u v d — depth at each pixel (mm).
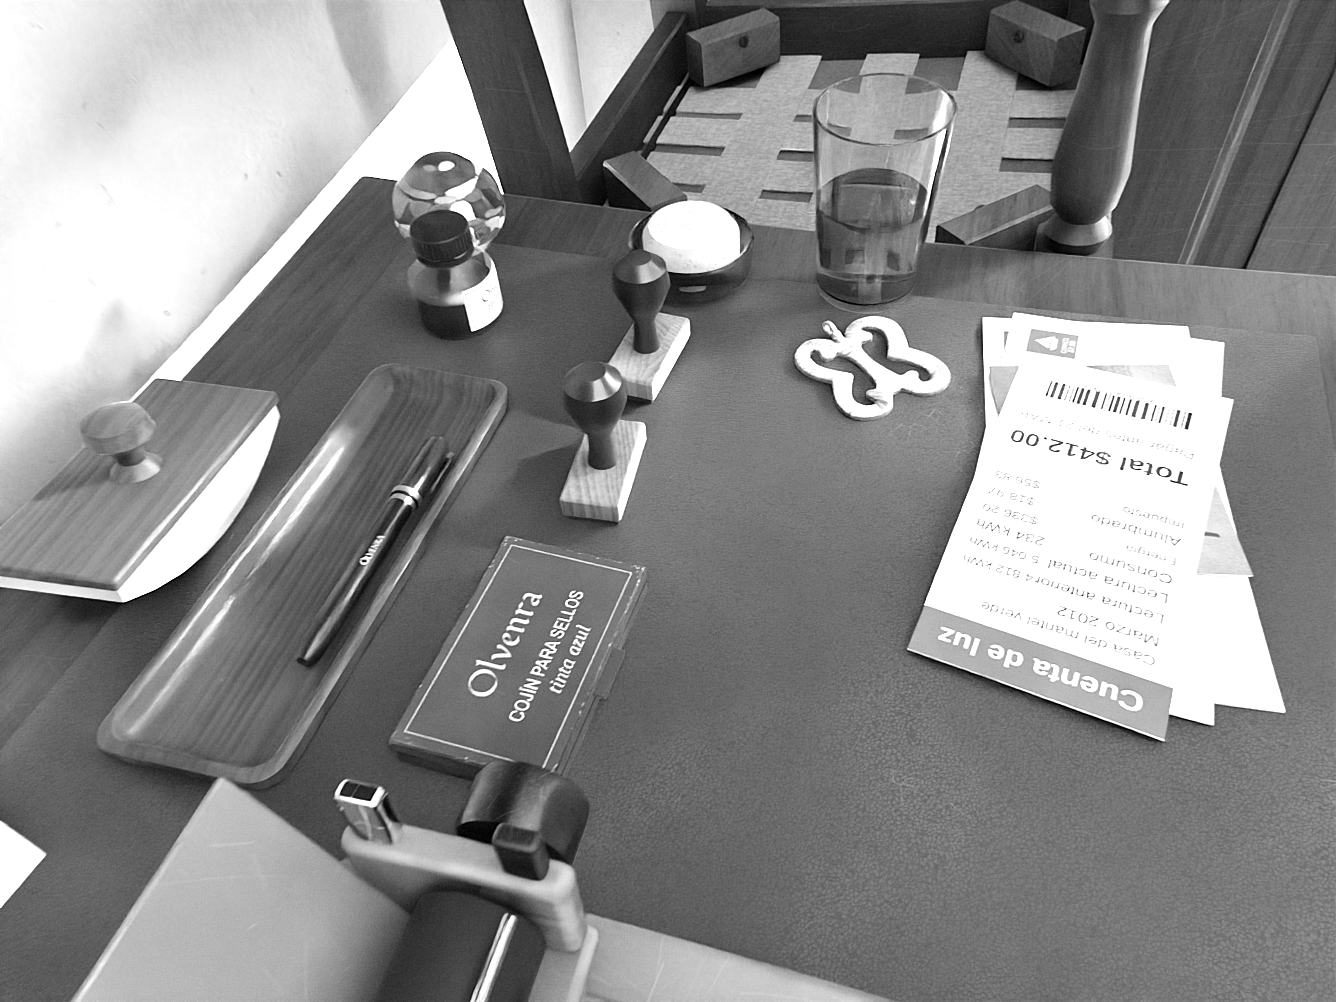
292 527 533
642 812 429
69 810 445
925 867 410
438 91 909
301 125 738
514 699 447
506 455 569
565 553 499
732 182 900
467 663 460
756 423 577
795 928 397
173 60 622
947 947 391
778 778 436
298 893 274
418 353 630
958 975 385
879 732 448
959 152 900
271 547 522
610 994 305
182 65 629
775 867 412
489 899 284
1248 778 431
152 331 634
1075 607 480
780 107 987
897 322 630
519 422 587
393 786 443
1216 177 996
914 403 582
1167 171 993
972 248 676
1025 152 891
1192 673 459
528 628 471
